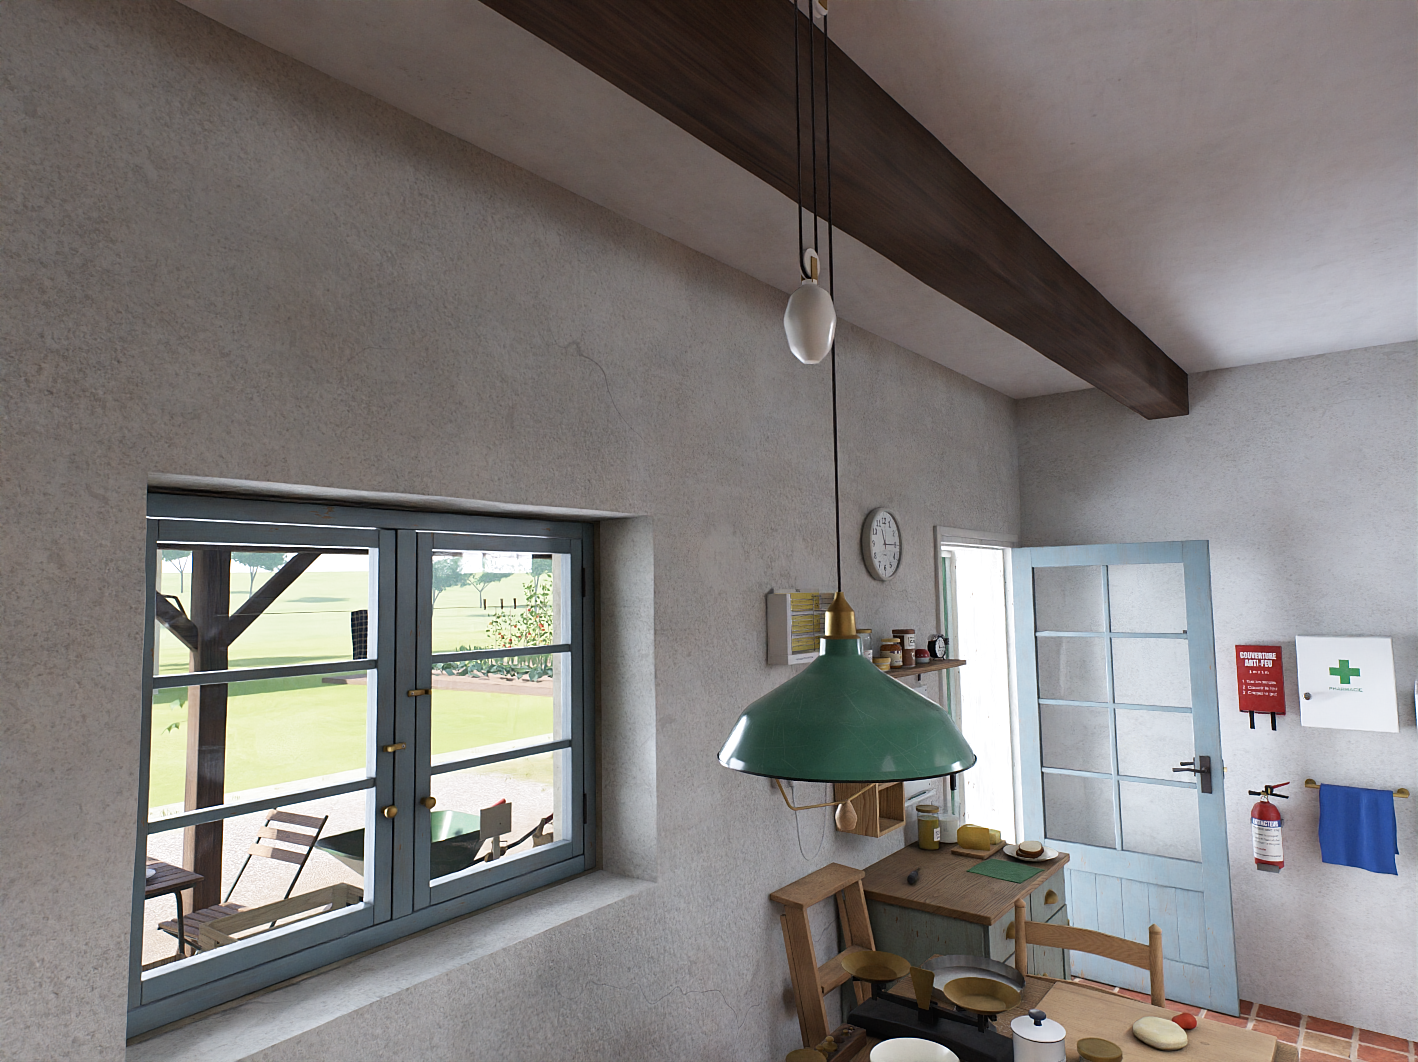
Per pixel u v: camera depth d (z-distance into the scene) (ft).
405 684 6.660
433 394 6.168
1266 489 13.419
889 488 11.648
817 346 4.290
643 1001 7.468
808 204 6.141
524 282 6.874
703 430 8.558
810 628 9.794
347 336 5.679
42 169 4.477
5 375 4.309
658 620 7.889
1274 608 13.296
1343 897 12.682
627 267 7.829
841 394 10.760
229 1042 5.148
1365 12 5.319
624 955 7.331
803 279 4.411
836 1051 6.788
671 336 8.253
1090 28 5.368
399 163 6.064
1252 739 13.392
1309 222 8.339
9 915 4.211
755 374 9.323
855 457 10.952
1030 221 8.130
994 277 7.656
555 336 7.104
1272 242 8.795
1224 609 13.677
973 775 15.334
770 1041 8.855
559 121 6.263
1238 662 13.392
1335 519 12.905
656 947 7.626
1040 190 7.506
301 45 5.401
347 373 5.668
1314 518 13.052
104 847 4.509
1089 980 13.987
